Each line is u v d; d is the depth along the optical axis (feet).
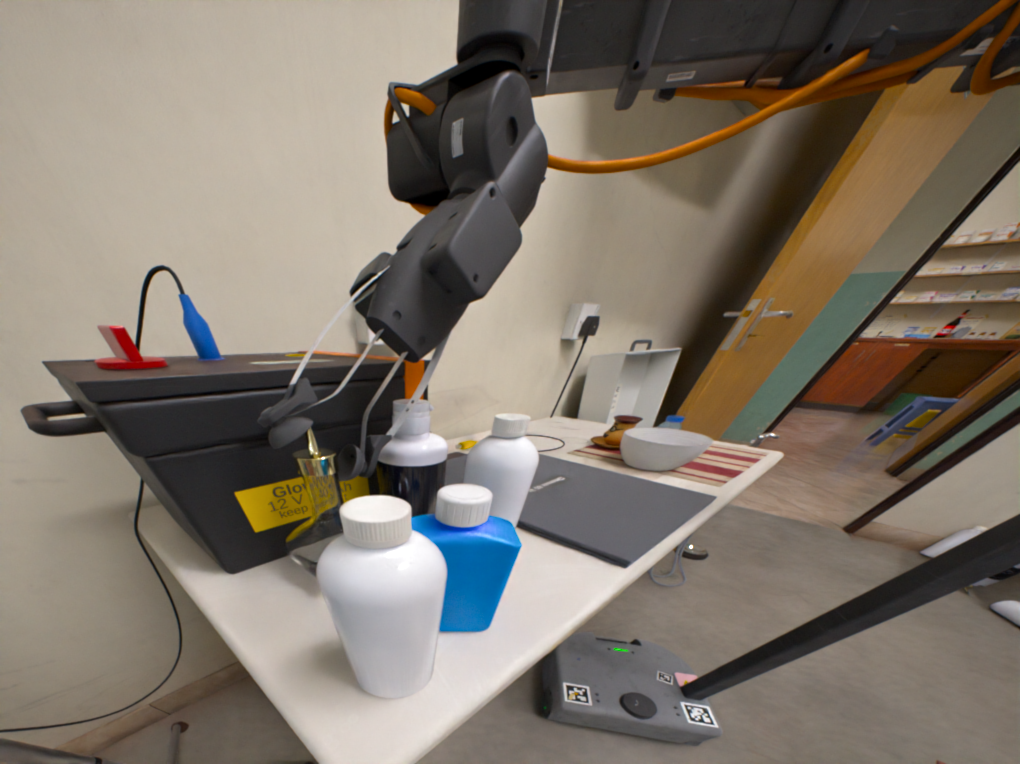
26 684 1.997
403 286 0.722
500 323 2.404
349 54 1.211
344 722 0.784
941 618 3.969
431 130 0.674
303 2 1.086
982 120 5.116
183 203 1.200
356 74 1.251
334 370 0.952
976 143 5.231
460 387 2.566
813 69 0.639
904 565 4.856
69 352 1.263
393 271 0.713
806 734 2.826
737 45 0.639
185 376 0.759
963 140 5.279
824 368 7.553
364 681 0.760
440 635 1.006
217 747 2.712
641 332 3.641
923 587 1.391
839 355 7.392
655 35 0.637
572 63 0.688
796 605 4.141
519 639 0.994
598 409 3.388
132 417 0.749
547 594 1.162
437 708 0.814
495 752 2.692
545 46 0.609
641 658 2.898
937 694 3.142
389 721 0.786
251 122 1.176
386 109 0.696
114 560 1.846
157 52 0.992
